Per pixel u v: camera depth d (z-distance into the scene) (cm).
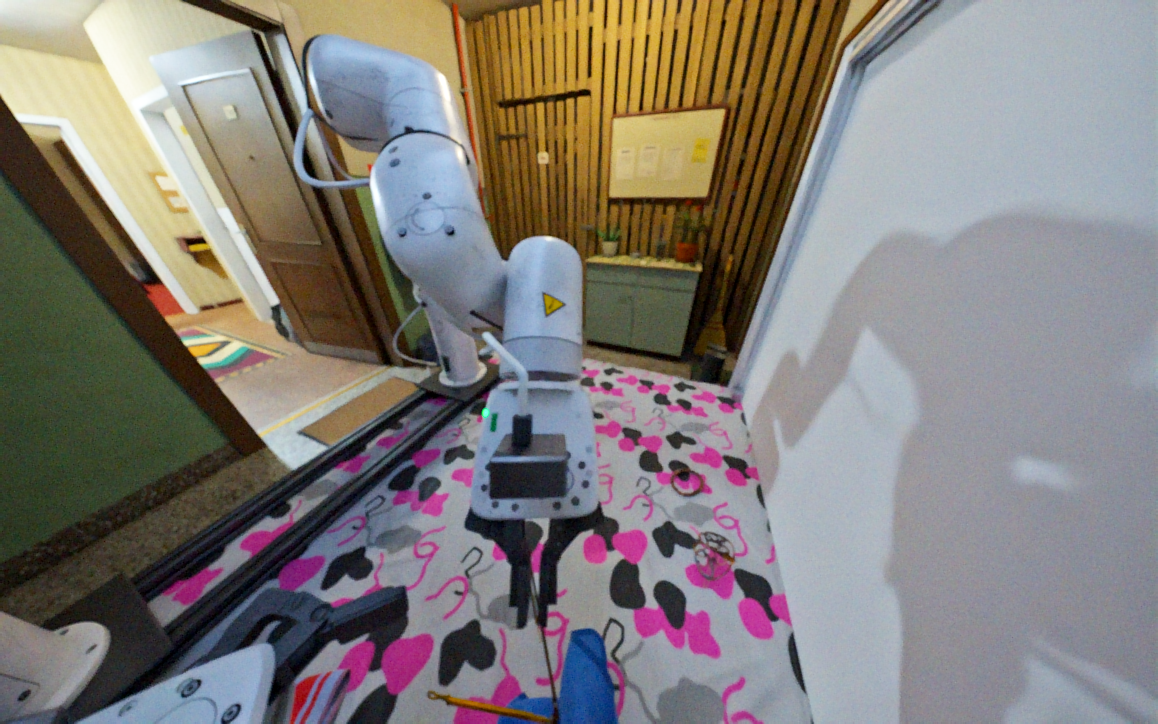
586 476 20.2
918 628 18.6
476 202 19.4
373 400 180.5
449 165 19.2
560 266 23.1
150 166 281.8
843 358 33.2
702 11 160.0
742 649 30.5
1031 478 14.5
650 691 27.6
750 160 184.4
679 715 26.2
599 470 51.8
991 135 20.1
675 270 197.0
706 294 256.4
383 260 187.6
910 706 17.9
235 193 173.0
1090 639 11.4
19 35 191.0
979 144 21.0
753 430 58.5
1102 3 14.6
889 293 27.8
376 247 181.6
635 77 185.8
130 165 270.2
